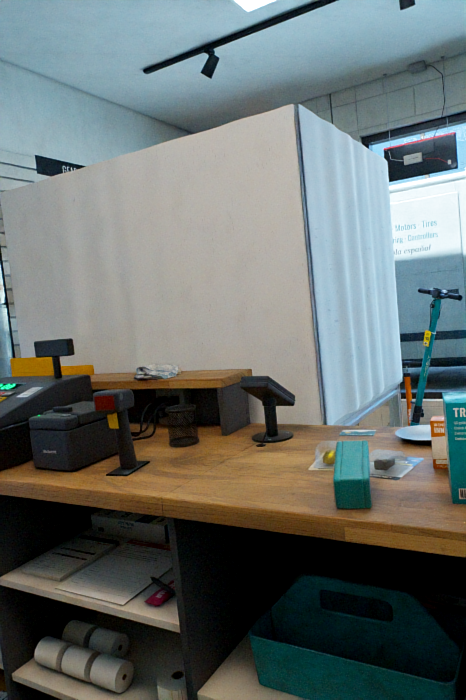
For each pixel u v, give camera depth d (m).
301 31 3.065
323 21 2.979
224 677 1.155
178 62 3.293
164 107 3.994
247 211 1.623
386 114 3.870
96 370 2.027
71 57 3.094
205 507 1.012
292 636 1.180
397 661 1.066
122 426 1.249
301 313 1.575
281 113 1.537
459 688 0.959
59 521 1.590
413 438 1.282
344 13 2.916
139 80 3.490
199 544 1.150
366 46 3.336
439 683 0.922
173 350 1.822
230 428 1.527
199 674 1.128
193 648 1.114
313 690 1.054
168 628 1.135
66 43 2.933
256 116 1.578
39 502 1.533
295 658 1.061
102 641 1.435
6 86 3.060
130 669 1.340
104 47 3.019
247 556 1.318
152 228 1.816
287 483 1.067
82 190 1.957
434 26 3.167
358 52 3.408
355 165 1.938
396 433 1.292
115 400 1.200
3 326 2.930
